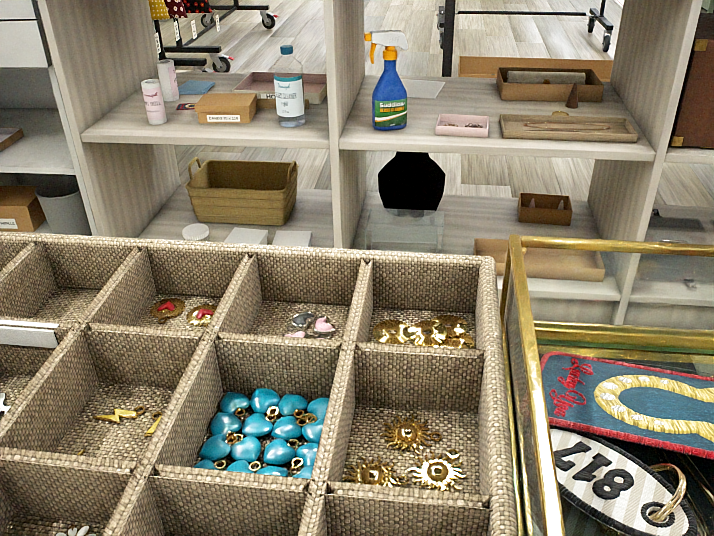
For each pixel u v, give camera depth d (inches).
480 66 136.86
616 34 168.29
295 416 8.57
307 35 170.72
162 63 66.17
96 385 9.26
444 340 9.88
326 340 8.56
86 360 8.95
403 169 73.43
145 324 10.47
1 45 58.06
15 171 66.85
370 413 8.76
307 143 58.51
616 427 7.76
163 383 9.18
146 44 73.34
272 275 10.64
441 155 103.63
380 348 8.47
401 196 75.33
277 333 10.23
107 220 67.00
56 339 8.97
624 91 65.58
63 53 57.19
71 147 63.94
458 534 6.61
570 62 134.05
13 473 7.03
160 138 60.01
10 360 9.33
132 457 8.17
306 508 6.40
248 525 6.98
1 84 80.67
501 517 6.20
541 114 63.09
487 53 153.53
